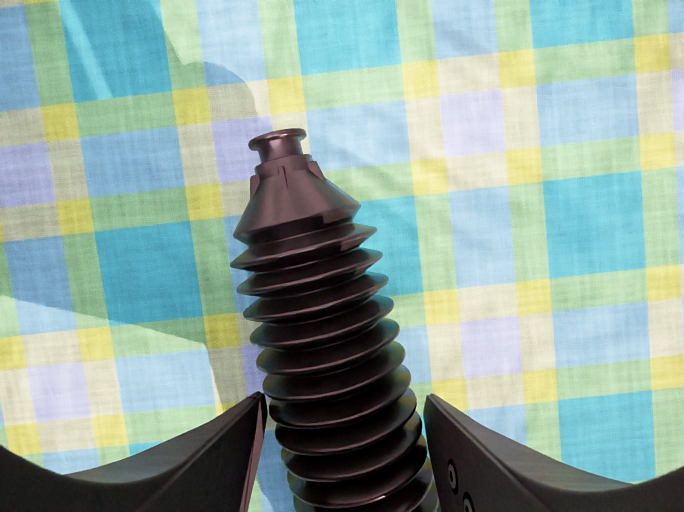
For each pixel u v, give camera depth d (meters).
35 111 0.158
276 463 0.169
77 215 0.161
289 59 0.156
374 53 0.155
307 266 0.120
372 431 0.122
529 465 0.078
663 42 0.154
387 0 0.154
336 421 0.118
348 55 0.155
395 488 0.122
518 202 0.159
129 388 0.167
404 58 0.155
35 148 0.159
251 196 0.129
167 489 0.070
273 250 0.118
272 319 0.119
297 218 0.116
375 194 0.160
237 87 0.157
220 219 0.161
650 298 0.162
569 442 0.167
